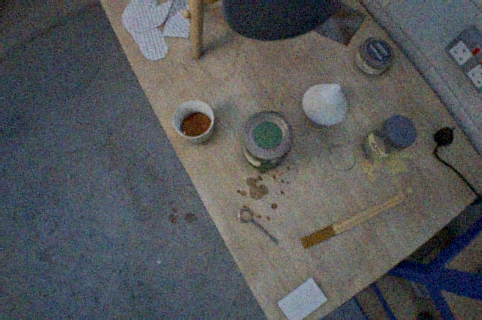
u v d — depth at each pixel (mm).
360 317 1333
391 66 738
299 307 567
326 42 754
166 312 1331
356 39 759
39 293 1331
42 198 1471
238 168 655
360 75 727
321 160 663
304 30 338
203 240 1429
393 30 760
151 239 1426
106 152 1548
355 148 672
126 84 1665
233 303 1349
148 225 1445
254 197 637
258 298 580
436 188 648
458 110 691
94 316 1314
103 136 1574
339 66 733
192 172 651
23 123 1592
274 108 698
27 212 1447
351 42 756
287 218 626
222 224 620
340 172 656
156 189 1496
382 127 574
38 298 1324
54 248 1400
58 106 1623
